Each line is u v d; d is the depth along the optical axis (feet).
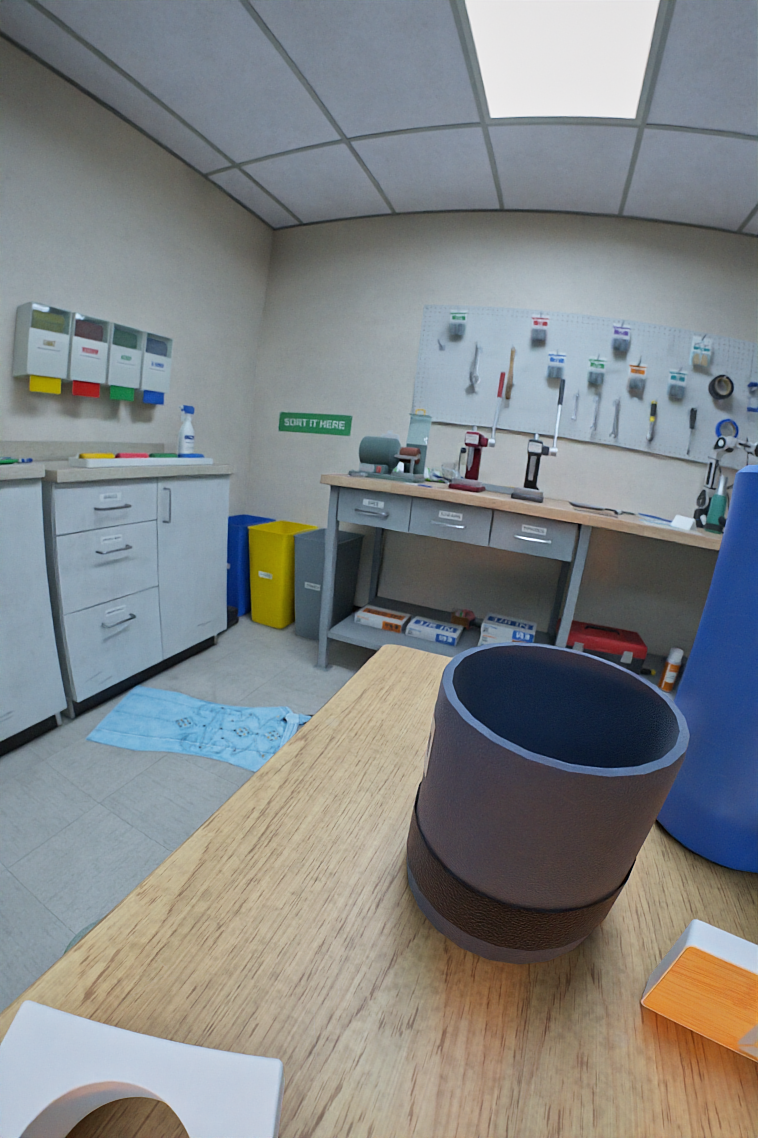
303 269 7.642
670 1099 0.364
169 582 5.449
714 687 0.837
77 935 1.786
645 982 0.549
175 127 4.350
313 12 2.708
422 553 8.027
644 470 6.448
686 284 5.558
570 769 0.501
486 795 0.565
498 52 3.043
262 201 6.521
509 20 2.637
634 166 4.345
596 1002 0.524
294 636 7.692
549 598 7.403
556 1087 0.401
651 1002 0.497
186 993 0.490
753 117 2.935
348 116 4.289
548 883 0.541
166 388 5.975
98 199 4.242
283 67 3.436
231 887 0.701
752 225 4.731
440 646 6.421
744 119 3.007
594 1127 0.345
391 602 8.107
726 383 5.536
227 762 4.306
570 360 6.427
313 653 7.146
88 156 3.867
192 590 5.911
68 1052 0.286
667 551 6.560
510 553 7.486
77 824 3.061
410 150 4.931
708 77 2.676
